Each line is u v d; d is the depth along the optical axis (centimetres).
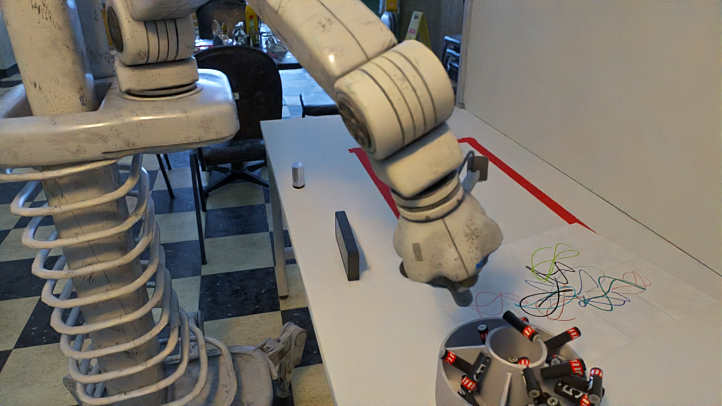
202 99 84.6
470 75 174.7
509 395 59.7
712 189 90.0
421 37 550.9
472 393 61.2
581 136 122.4
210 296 199.9
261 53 186.3
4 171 79.1
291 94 469.1
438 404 63.2
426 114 37.0
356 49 38.9
